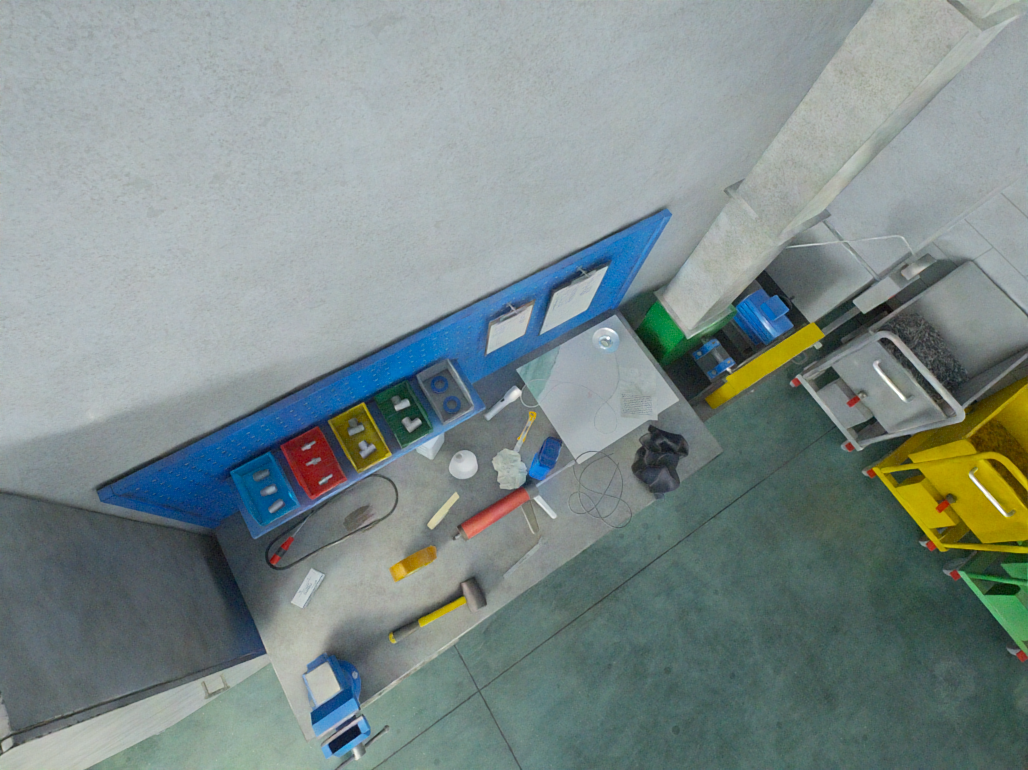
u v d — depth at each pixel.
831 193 1.428
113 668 1.061
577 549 1.886
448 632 1.743
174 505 1.476
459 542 1.850
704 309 1.925
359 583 1.767
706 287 1.860
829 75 1.184
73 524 1.182
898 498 2.829
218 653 1.507
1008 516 2.354
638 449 2.034
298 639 1.688
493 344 1.745
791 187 1.395
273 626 1.693
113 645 1.097
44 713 0.852
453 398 1.654
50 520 1.115
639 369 2.175
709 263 1.791
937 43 0.995
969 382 2.778
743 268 1.671
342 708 1.520
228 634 1.630
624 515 1.950
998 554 2.747
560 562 1.864
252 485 1.508
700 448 2.080
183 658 1.322
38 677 0.878
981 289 2.783
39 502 1.112
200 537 1.816
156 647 1.237
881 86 1.107
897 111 1.122
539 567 1.850
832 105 1.209
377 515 1.853
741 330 2.548
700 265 1.833
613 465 2.015
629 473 2.010
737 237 1.633
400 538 1.833
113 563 1.250
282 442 1.526
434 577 1.800
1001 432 2.639
